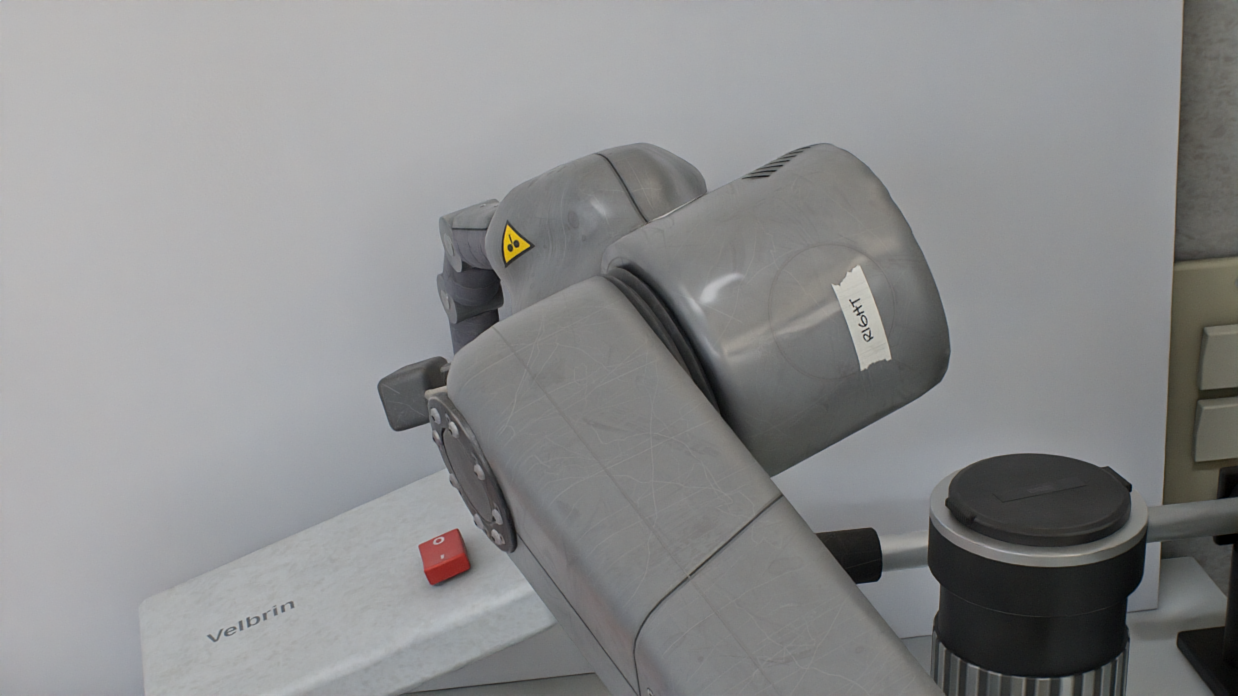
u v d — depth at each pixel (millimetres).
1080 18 1052
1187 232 1131
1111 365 1102
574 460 695
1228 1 1093
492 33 1008
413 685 930
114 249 1006
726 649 654
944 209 1066
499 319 1044
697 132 1036
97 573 1045
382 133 1012
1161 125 1073
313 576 982
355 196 1017
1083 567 918
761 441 728
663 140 1034
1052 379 1099
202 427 1034
